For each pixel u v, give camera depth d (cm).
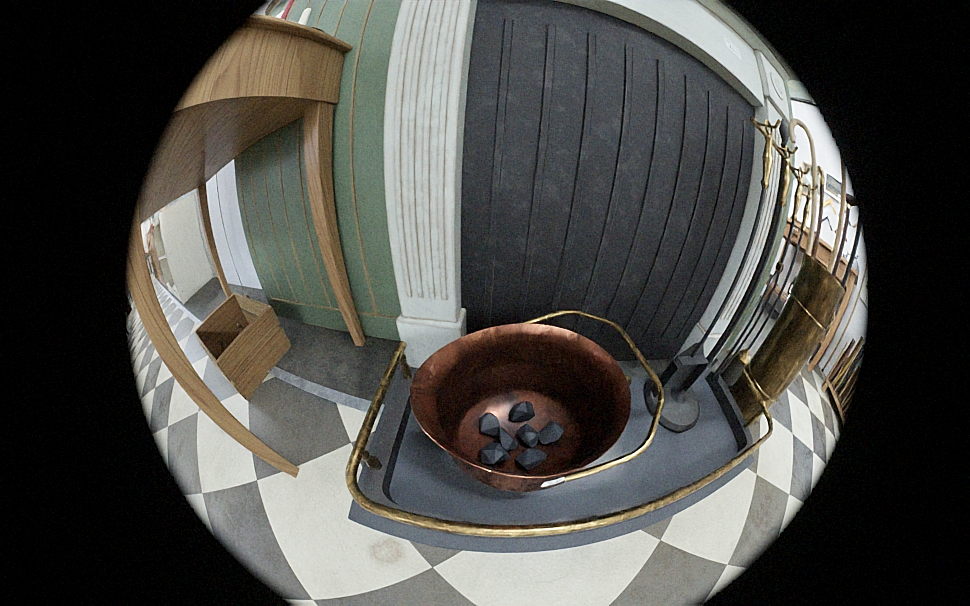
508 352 40.0
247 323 53.0
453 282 42.4
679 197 34.8
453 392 36.5
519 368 43.4
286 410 35.4
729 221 34.5
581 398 38.6
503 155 34.6
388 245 46.8
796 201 11.6
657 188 34.7
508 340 37.7
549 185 37.0
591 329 54.4
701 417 39.9
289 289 55.2
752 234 18.2
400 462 33.7
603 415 31.8
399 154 29.6
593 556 18.1
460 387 38.1
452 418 36.2
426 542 20.8
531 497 30.1
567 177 36.0
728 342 60.4
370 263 49.4
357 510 22.7
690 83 19.5
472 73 26.1
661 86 22.3
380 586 10.1
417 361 53.5
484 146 33.8
